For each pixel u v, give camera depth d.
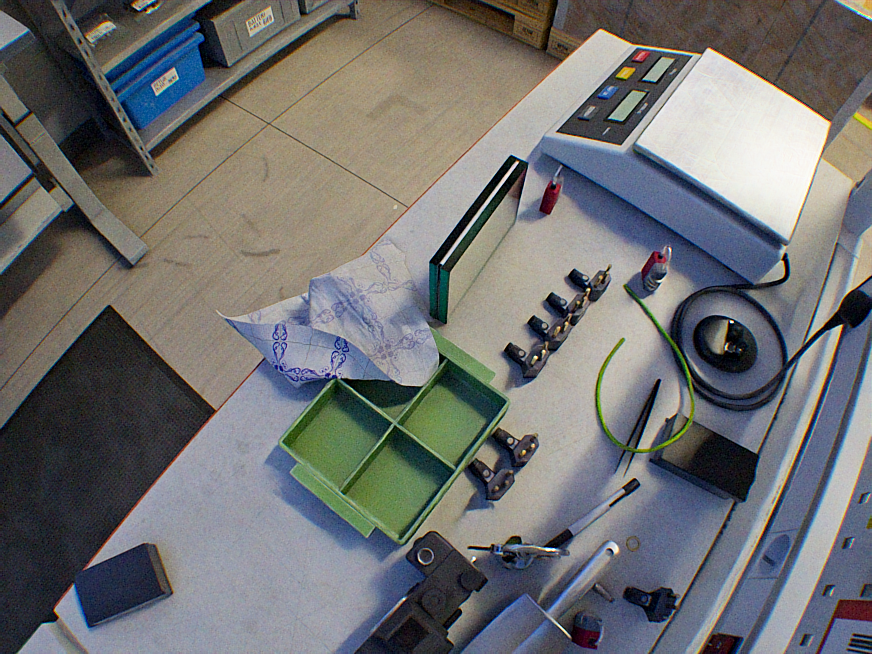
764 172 0.580
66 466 1.370
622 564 0.498
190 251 1.687
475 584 0.419
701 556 0.500
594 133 0.642
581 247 0.648
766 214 0.553
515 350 0.575
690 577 0.492
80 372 1.492
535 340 0.596
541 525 0.514
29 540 1.271
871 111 2.149
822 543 0.349
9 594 1.201
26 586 1.216
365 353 0.546
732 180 0.571
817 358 0.625
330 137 1.897
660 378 0.580
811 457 0.422
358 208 1.763
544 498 0.525
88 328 1.560
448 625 0.421
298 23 1.994
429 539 0.441
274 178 1.814
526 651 0.456
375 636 0.403
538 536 0.510
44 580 1.228
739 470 0.513
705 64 0.663
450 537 0.508
